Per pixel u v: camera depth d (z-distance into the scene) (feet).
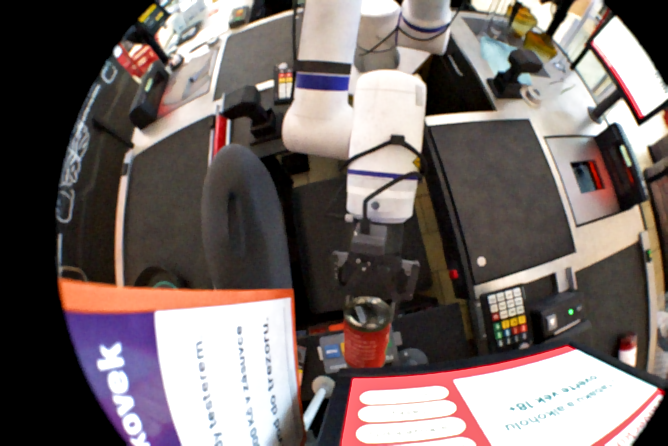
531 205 2.038
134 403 0.187
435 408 0.689
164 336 0.307
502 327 1.619
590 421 0.407
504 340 1.605
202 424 0.335
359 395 0.799
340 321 2.684
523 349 1.001
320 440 0.530
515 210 2.027
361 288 2.634
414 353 1.869
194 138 2.160
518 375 0.803
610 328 1.833
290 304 1.006
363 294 2.630
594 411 0.439
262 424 0.584
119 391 0.166
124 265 1.893
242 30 2.494
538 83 2.317
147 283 1.860
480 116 2.190
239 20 2.412
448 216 2.033
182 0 6.201
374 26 2.190
